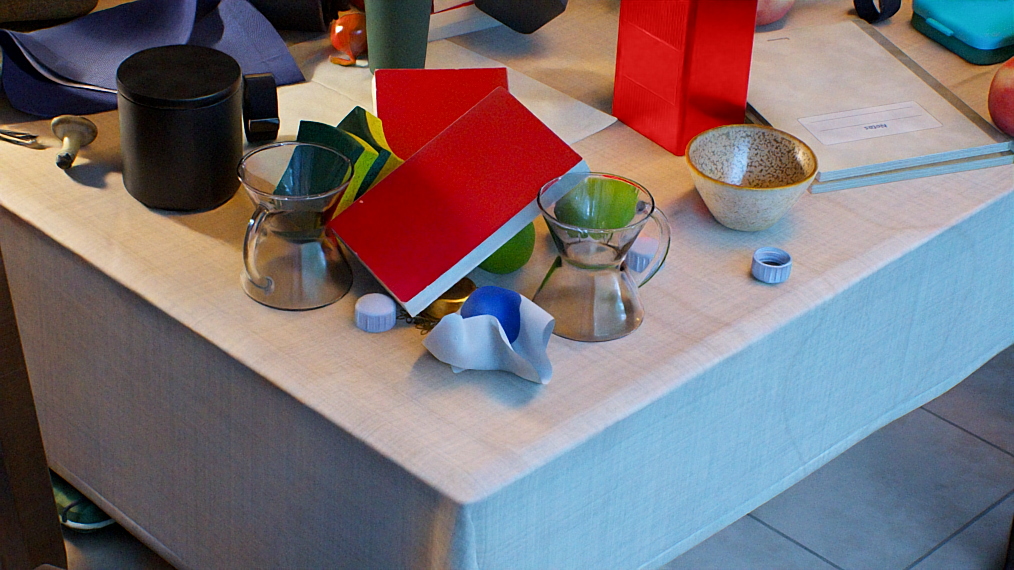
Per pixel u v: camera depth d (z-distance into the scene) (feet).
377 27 6.481
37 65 6.468
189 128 5.730
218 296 5.525
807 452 5.939
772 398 5.666
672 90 6.188
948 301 6.182
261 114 6.124
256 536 5.561
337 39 6.637
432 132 5.991
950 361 6.340
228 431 5.478
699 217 5.978
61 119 6.079
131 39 6.703
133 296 5.569
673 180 6.148
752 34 6.216
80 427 6.040
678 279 5.699
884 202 6.091
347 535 5.262
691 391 5.359
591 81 6.651
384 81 6.095
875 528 8.893
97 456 6.030
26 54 6.453
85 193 5.941
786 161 6.010
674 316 5.544
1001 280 6.386
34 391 6.157
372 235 5.562
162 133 5.733
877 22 7.100
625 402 5.202
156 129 5.730
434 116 6.028
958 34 6.865
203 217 5.863
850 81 6.586
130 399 5.780
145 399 5.722
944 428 9.511
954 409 9.637
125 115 5.776
